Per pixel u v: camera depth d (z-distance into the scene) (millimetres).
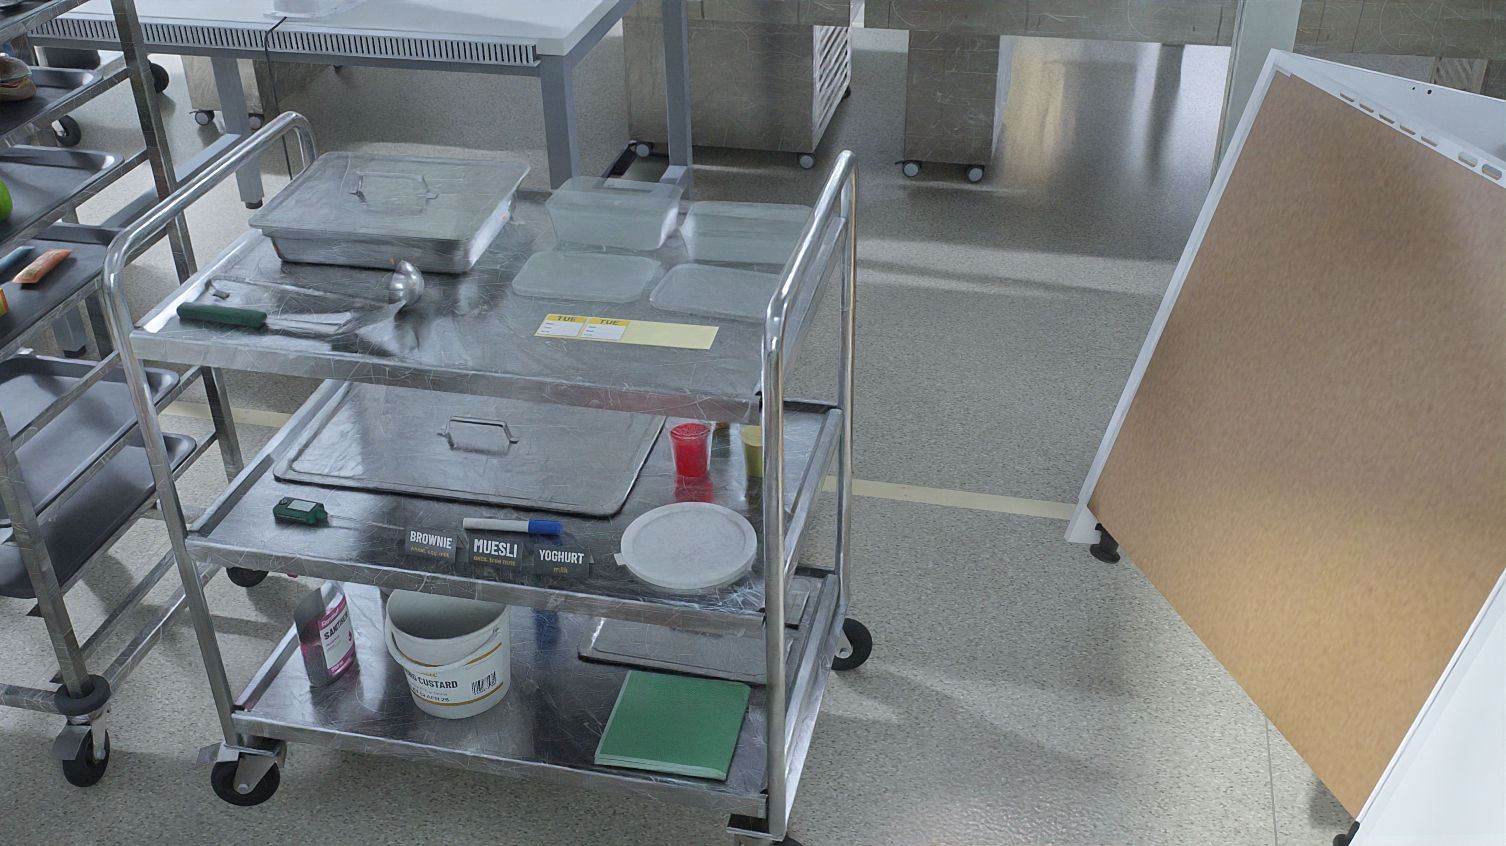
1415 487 1926
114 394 2516
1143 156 4471
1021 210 4163
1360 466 2014
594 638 2365
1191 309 2364
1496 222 1847
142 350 1892
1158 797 2317
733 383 1775
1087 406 3286
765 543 1825
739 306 1940
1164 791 2327
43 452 2368
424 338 1884
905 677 2558
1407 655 1914
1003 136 4628
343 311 1951
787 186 4337
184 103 5022
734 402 1726
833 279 3830
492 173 2163
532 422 2308
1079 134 4629
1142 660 2583
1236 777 2349
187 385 2520
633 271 2032
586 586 1970
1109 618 2679
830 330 3602
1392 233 1998
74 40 3102
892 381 3393
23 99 2220
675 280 2007
